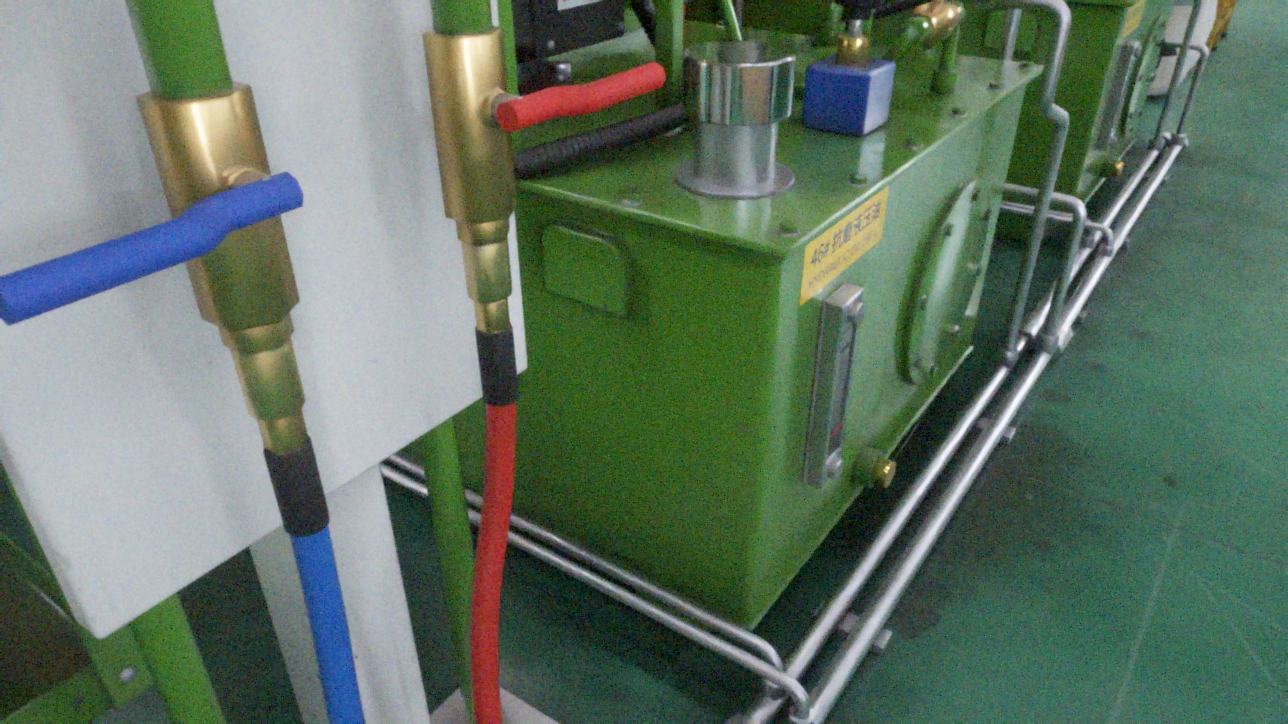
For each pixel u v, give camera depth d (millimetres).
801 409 718
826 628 810
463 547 625
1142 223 1708
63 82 301
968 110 849
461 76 365
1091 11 1407
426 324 476
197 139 281
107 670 584
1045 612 867
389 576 542
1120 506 1001
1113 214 1667
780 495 739
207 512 398
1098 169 1664
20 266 307
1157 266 1543
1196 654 823
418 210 447
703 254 628
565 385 777
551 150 684
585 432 789
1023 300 1152
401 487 1032
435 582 903
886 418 945
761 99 619
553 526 880
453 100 371
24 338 315
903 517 940
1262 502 1007
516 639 840
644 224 647
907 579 864
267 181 285
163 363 360
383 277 441
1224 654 823
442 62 365
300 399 347
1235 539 955
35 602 678
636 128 733
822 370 710
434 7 359
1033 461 1072
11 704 599
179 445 377
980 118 895
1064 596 885
